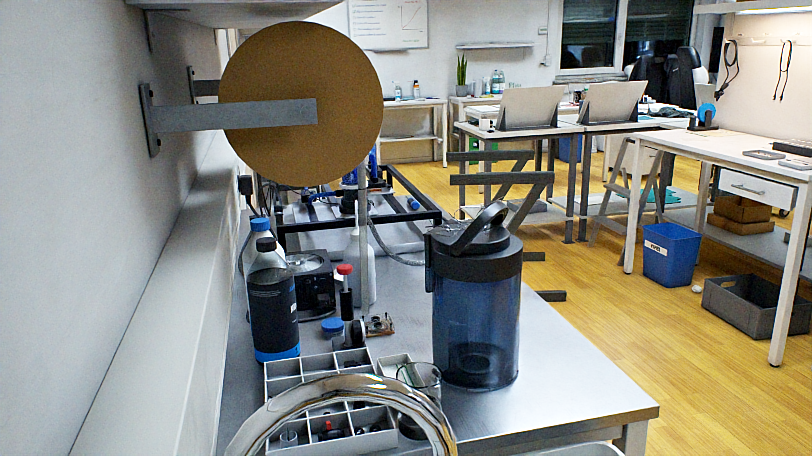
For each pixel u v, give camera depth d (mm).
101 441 356
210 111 679
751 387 2543
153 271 619
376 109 777
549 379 1037
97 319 425
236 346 1180
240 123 690
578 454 934
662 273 3540
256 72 729
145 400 395
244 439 470
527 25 7098
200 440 440
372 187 1786
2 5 320
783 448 2174
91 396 396
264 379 1007
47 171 358
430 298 1370
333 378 479
